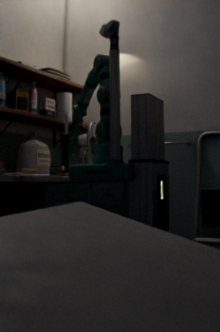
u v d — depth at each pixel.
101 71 1.994
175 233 2.515
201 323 0.283
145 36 2.672
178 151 2.527
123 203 2.667
